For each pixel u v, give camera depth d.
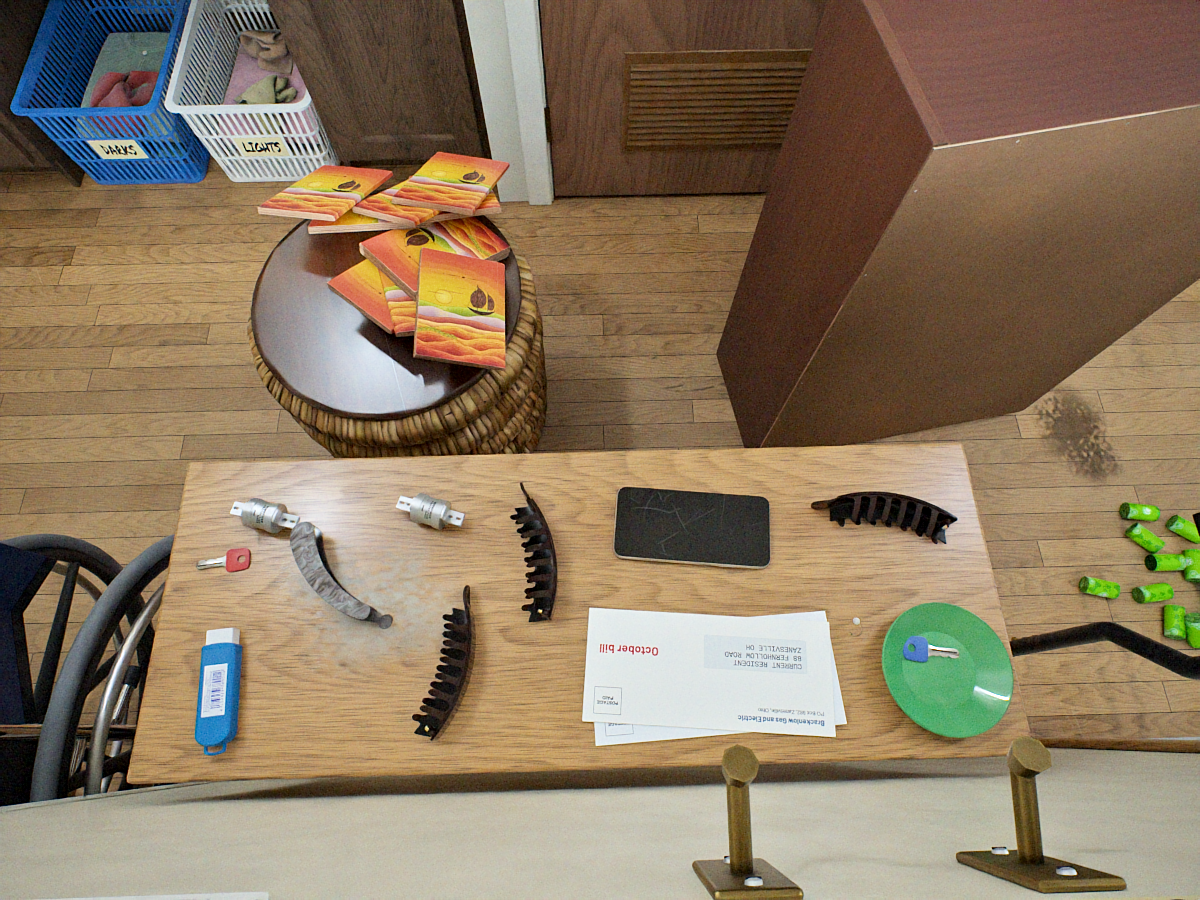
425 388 1.084
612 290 1.698
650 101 1.516
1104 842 0.301
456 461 0.724
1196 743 0.907
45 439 1.551
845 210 0.896
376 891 0.250
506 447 1.365
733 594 0.676
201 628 0.662
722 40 1.391
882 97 0.767
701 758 0.623
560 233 1.758
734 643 0.655
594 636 0.657
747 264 1.302
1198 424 1.575
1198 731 1.341
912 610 0.649
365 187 1.152
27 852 0.367
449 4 1.341
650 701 0.636
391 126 1.609
